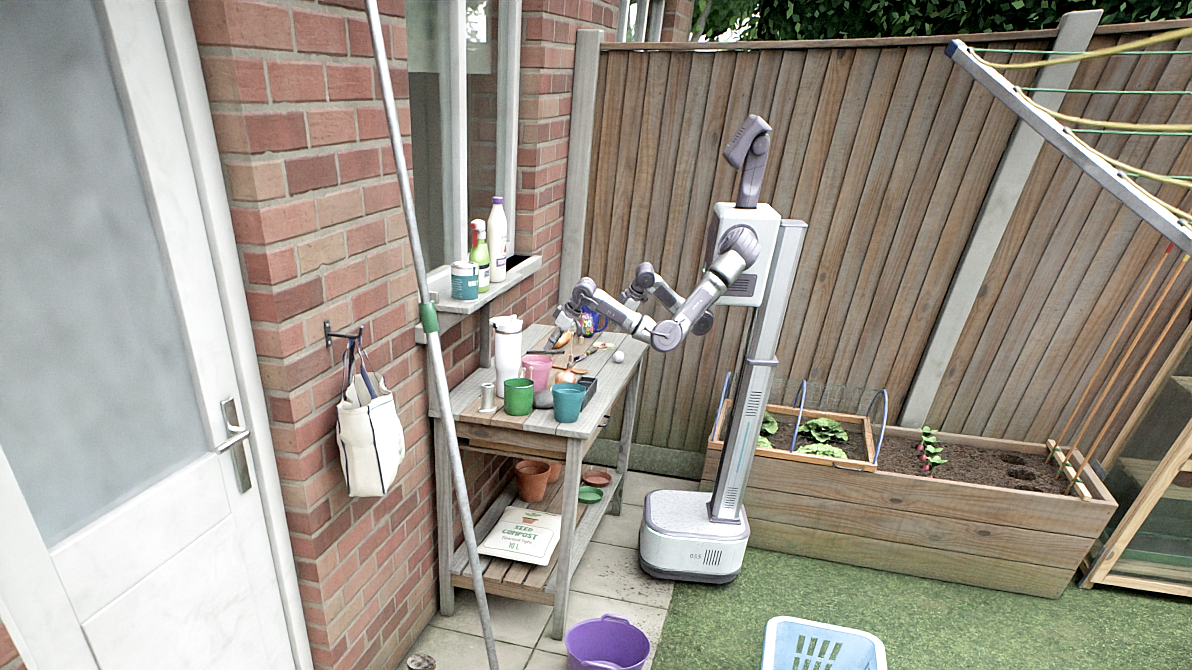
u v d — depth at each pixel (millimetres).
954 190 2969
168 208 1346
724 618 2980
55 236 1686
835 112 2943
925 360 3307
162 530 1512
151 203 1324
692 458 3951
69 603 1327
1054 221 2935
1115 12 2867
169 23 1255
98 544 1361
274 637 2019
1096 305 3038
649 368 3748
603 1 3286
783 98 2964
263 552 1878
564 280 3597
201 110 1348
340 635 2204
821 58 2866
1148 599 3144
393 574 2481
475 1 2530
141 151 1275
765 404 2758
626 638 2657
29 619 1254
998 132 2836
